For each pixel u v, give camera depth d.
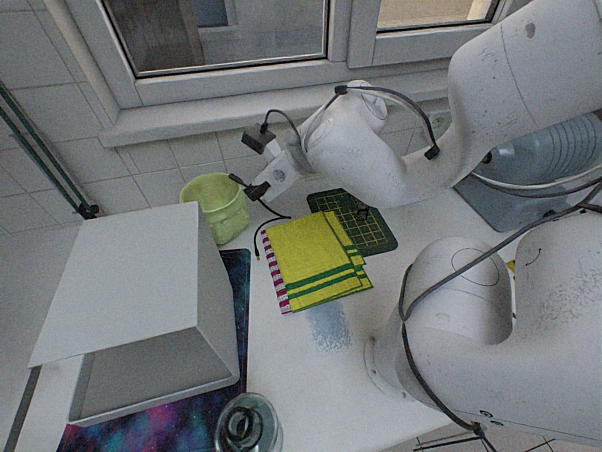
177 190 0.729
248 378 0.481
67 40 0.468
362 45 0.649
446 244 0.299
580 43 0.155
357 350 0.511
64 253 0.661
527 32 0.174
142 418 0.443
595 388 0.145
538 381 0.163
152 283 0.320
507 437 1.124
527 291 0.203
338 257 0.623
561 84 0.168
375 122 0.343
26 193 0.625
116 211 0.723
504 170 0.616
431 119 0.781
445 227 0.710
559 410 0.162
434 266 0.285
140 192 0.703
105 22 0.515
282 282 0.590
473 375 0.193
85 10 0.495
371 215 0.736
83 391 0.452
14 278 0.616
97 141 0.587
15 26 0.433
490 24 0.723
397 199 0.340
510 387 0.176
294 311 0.552
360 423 0.438
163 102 0.638
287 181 0.440
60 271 0.628
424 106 0.757
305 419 0.442
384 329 0.431
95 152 0.602
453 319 0.236
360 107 0.326
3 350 0.514
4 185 0.598
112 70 0.569
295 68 0.665
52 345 0.274
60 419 0.443
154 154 0.642
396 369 0.255
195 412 0.448
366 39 0.642
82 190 0.614
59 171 0.564
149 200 0.727
